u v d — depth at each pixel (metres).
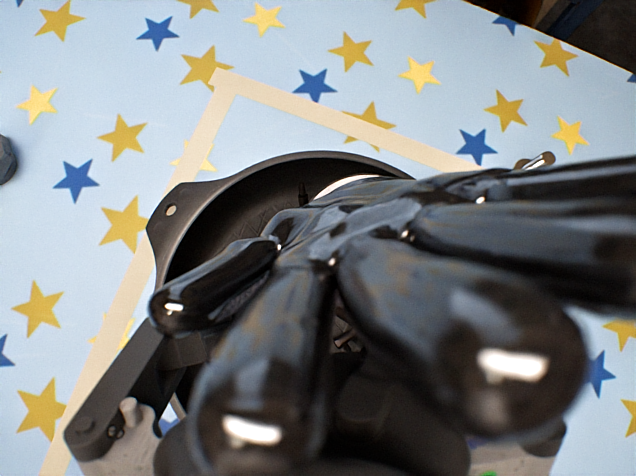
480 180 0.127
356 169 0.399
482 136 0.466
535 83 0.489
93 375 0.379
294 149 0.445
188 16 0.472
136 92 0.446
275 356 0.054
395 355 0.051
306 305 0.080
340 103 0.461
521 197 0.108
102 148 0.429
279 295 0.083
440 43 0.490
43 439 0.363
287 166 0.390
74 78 0.445
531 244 0.065
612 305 0.051
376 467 0.074
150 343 0.140
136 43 0.460
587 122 0.483
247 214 0.418
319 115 0.456
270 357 0.053
